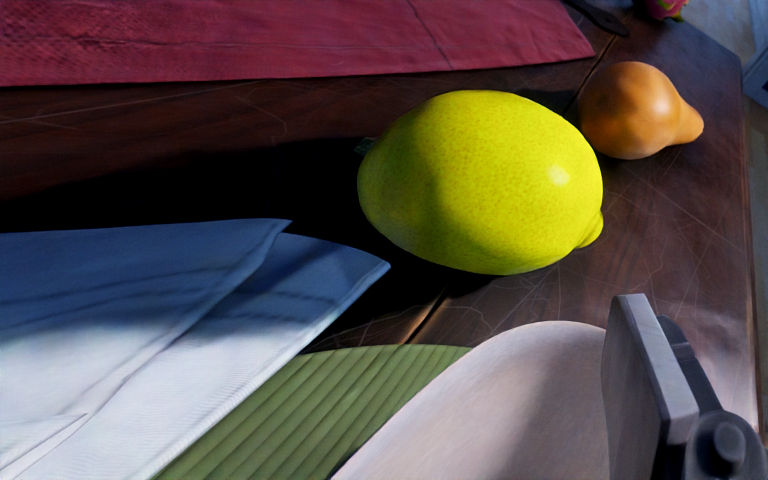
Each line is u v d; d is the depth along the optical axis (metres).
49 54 0.184
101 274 0.147
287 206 0.168
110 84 0.183
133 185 0.164
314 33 0.221
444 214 0.143
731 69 0.552
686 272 0.253
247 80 0.195
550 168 0.162
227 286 0.148
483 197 0.146
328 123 0.193
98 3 0.201
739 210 0.332
